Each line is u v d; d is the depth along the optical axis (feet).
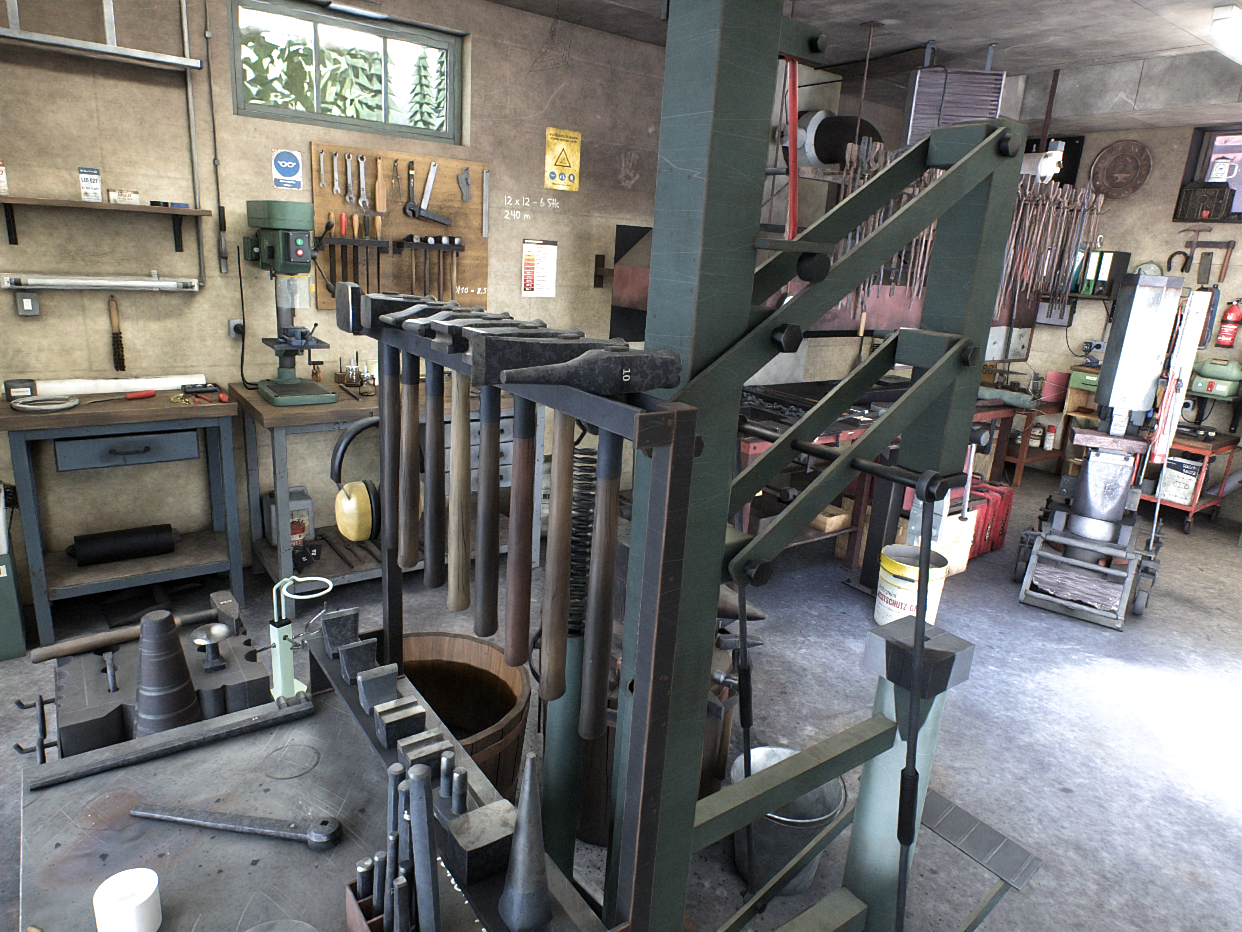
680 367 2.245
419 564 11.346
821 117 14.276
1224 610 12.774
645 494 3.199
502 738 6.039
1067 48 12.284
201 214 9.847
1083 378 18.856
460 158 12.279
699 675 3.384
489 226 12.856
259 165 10.663
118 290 10.082
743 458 11.155
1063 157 19.695
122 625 10.003
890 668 4.709
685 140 2.779
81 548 9.773
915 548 11.672
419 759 2.957
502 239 13.051
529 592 2.806
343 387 11.145
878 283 11.793
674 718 3.360
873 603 12.161
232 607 5.890
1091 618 12.067
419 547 11.666
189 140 10.117
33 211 9.374
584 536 3.376
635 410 1.995
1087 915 6.487
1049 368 20.630
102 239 9.844
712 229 2.785
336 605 10.935
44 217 9.449
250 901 2.798
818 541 14.662
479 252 12.808
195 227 10.407
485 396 2.793
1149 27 10.977
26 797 3.214
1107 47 12.077
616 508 2.281
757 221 2.902
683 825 3.596
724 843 7.020
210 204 10.441
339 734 3.754
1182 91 15.728
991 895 5.128
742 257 2.905
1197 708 9.768
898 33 12.120
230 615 5.776
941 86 12.361
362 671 3.636
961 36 12.045
